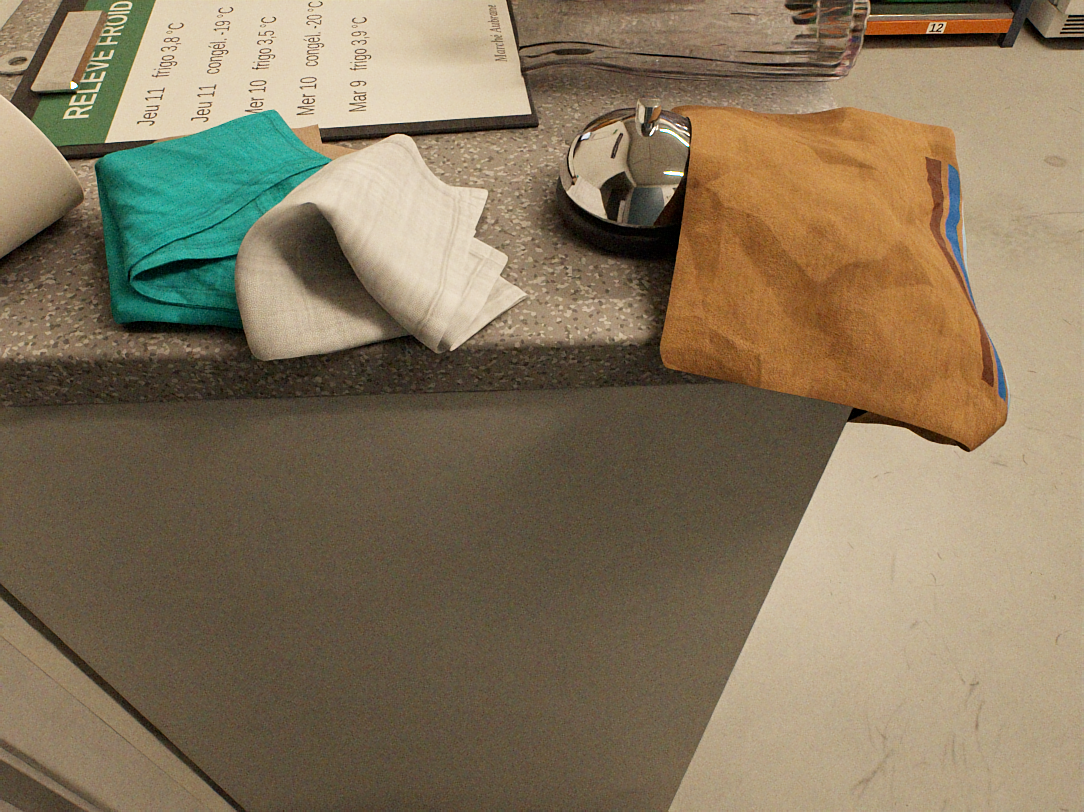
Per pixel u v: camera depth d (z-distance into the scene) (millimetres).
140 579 543
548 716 784
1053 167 2053
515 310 399
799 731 1174
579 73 540
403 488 477
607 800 1030
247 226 401
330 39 559
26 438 424
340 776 897
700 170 399
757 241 384
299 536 512
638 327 392
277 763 851
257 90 517
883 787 1127
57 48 533
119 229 385
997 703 1202
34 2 596
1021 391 1584
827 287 384
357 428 432
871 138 464
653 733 839
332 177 370
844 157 438
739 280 380
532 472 471
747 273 381
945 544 1369
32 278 410
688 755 902
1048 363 1631
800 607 1295
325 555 531
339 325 376
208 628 603
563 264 420
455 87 521
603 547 541
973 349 398
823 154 436
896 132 493
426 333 368
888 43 2446
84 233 432
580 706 768
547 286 410
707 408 434
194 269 390
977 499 1426
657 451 461
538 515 507
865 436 1511
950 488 1440
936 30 2382
